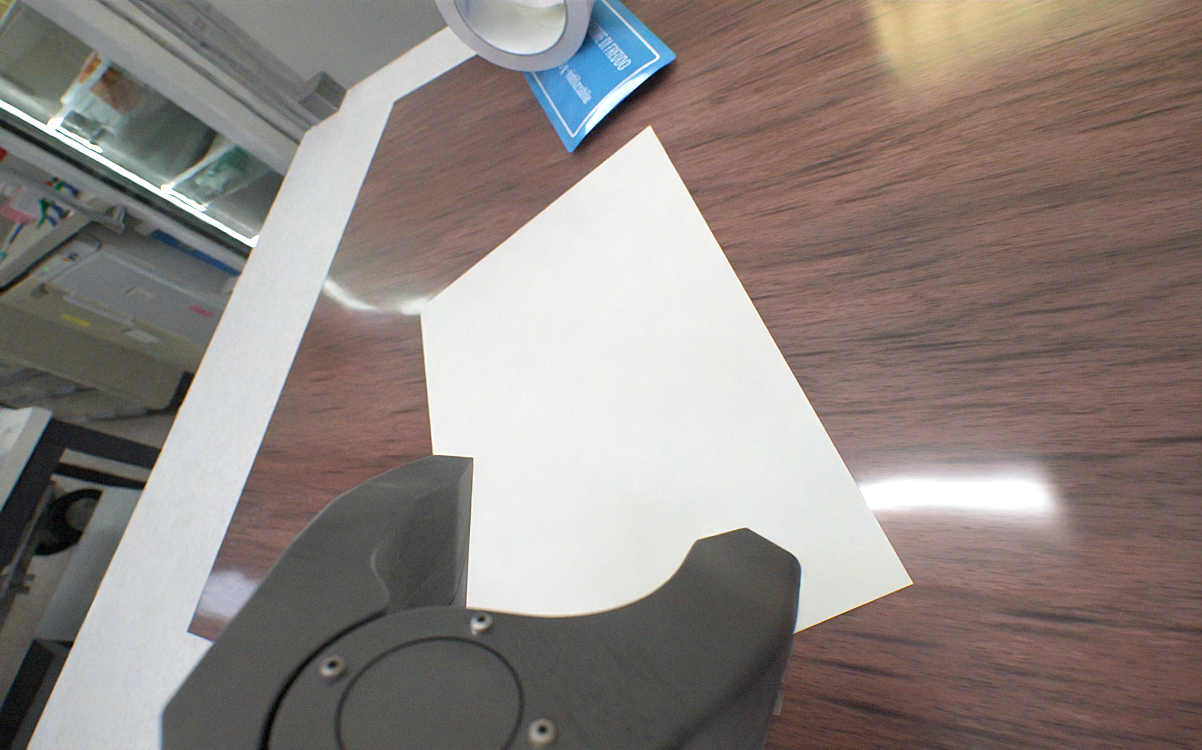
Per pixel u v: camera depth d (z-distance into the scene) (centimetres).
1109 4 24.4
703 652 10.4
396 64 71.1
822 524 22.6
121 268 188.6
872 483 22.2
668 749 8.7
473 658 9.7
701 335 29.4
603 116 40.2
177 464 60.4
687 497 26.3
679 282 31.6
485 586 30.8
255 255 72.5
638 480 28.1
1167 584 16.8
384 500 14.0
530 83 48.0
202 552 49.9
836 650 20.7
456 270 44.8
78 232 176.0
